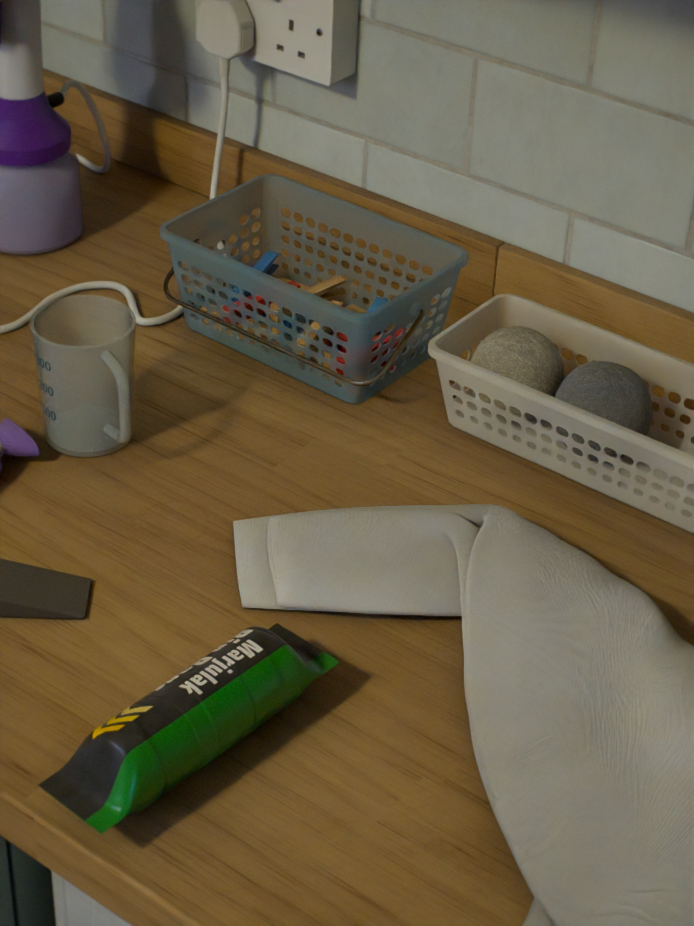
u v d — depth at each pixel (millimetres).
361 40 1406
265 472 1228
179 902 908
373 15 1388
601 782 956
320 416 1290
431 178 1424
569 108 1310
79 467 1224
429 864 936
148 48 1561
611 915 874
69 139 1455
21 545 1149
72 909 1071
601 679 1032
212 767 989
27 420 1270
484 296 1425
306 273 1468
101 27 1587
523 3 1294
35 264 1463
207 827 952
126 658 1062
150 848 937
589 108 1299
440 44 1360
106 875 931
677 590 1138
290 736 1012
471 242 1408
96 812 925
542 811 944
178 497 1200
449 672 1063
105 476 1217
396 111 1417
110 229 1519
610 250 1346
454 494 1216
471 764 999
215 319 1342
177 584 1122
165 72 1561
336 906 910
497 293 1415
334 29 1377
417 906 912
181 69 1547
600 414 1204
